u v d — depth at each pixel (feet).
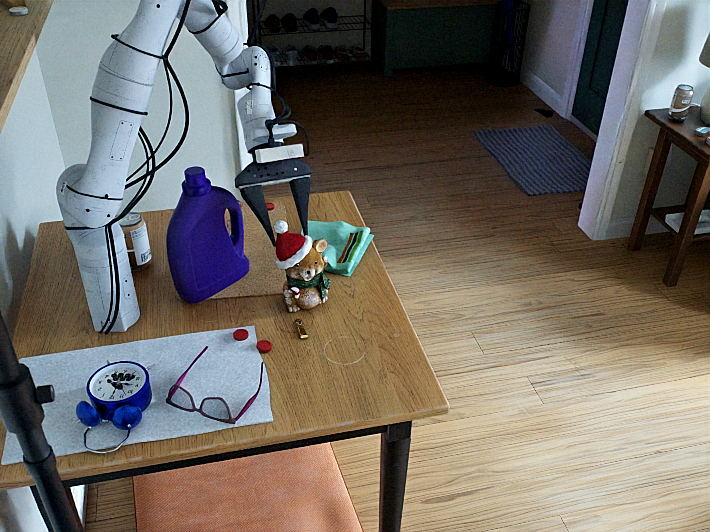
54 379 4.219
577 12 12.582
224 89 7.528
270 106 4.642
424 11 14.352
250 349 4.461
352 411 4.062
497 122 13.234
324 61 14.852
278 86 14.555
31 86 6.470
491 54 15.223
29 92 6.359
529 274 9.287
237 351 4.444
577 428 7.132
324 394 4.168
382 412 4.059
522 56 14.558
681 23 8.357
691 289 9.067
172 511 5.852
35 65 6.753
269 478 6.113
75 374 4.255
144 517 5.841
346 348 4.499
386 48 14.612
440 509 6.334
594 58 12.273
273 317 4.740
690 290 9.049
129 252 5.020
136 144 7.647
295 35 15.269
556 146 12.387
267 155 4.398
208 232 4.622
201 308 4.807
